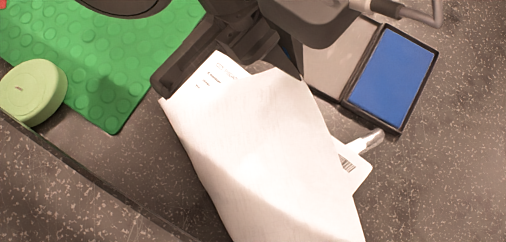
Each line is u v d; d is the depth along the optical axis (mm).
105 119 457
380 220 431
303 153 357
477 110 461
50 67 445
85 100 463
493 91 467
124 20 488
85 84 468
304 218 374
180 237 265
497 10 494
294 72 331
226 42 264
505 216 430
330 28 195
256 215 385
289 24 206
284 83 369
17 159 277
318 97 466
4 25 490
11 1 499
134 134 456
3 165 276
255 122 381
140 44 480
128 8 187
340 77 468
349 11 199
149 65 473
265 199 379
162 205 437
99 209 268
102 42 481
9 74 444
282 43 322
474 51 480
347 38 480
